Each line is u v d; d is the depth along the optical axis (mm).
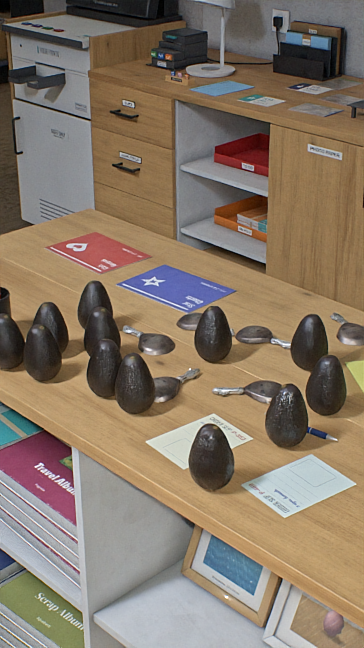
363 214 3288
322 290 3520
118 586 1910
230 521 1468
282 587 1795
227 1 3832
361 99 3625
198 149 3937
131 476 1595
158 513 1924
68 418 1723
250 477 1565
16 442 2226
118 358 1750
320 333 1823
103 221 2558
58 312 1884
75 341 1975
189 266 2298
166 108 3806
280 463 1598
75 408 1752
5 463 2073
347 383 1820
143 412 1738
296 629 1773
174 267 2294
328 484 1545
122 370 1696
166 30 4415
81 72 4282
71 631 2103
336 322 2039
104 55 4228
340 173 3304
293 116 3429
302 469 1581
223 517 1477
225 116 3982
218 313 1854
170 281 2219
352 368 1862
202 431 1497
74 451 1731
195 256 2350
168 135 3844
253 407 1750
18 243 2431
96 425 1702
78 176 4492
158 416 1726
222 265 2302
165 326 2030
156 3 4359
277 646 1787
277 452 1626
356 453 1621
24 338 1989
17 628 2176
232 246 3828
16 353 1846
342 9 3881
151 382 1710
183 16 4520
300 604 1774
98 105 4090
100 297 1962
